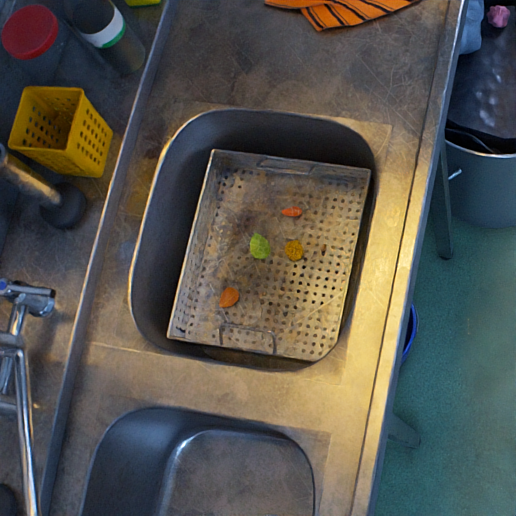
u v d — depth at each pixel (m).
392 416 1.329
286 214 1.401
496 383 2.102
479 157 1.650
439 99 1.225
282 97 1.248
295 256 1.378
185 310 1.353
